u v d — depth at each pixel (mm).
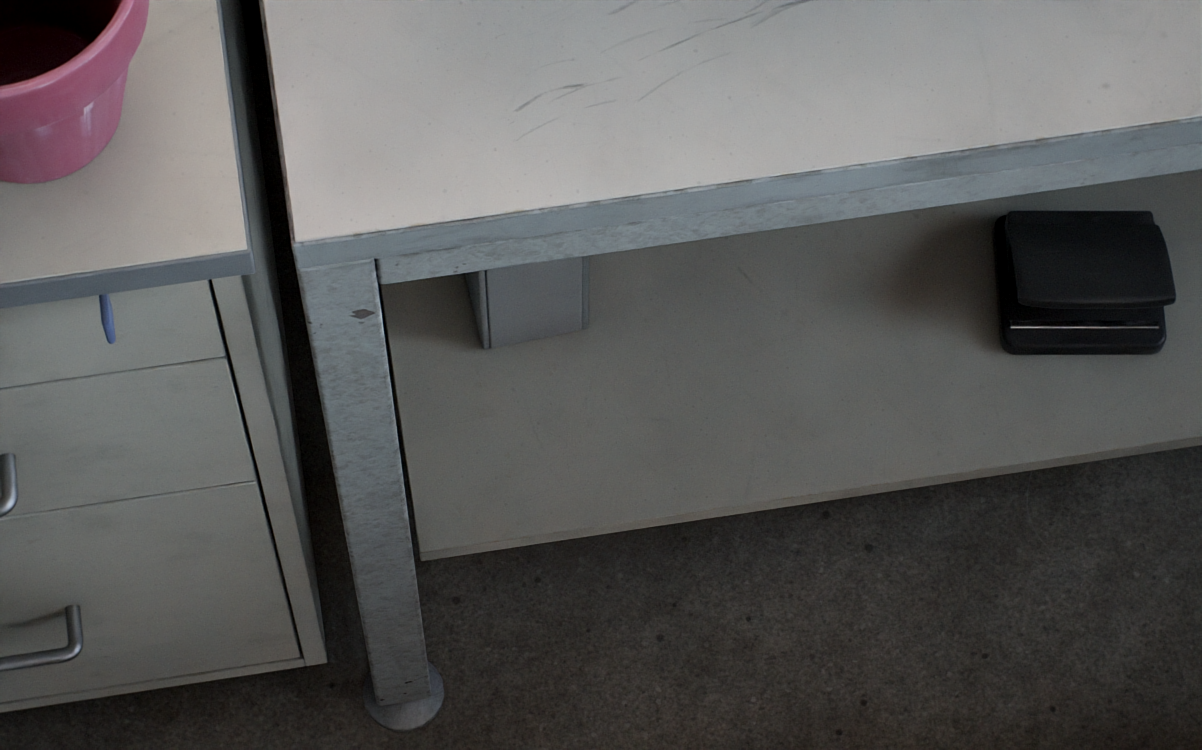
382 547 1829
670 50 1506
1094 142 1496
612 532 1992
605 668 2151
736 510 1993
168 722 2129
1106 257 2000
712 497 1988
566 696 2141
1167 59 1507
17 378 1602
